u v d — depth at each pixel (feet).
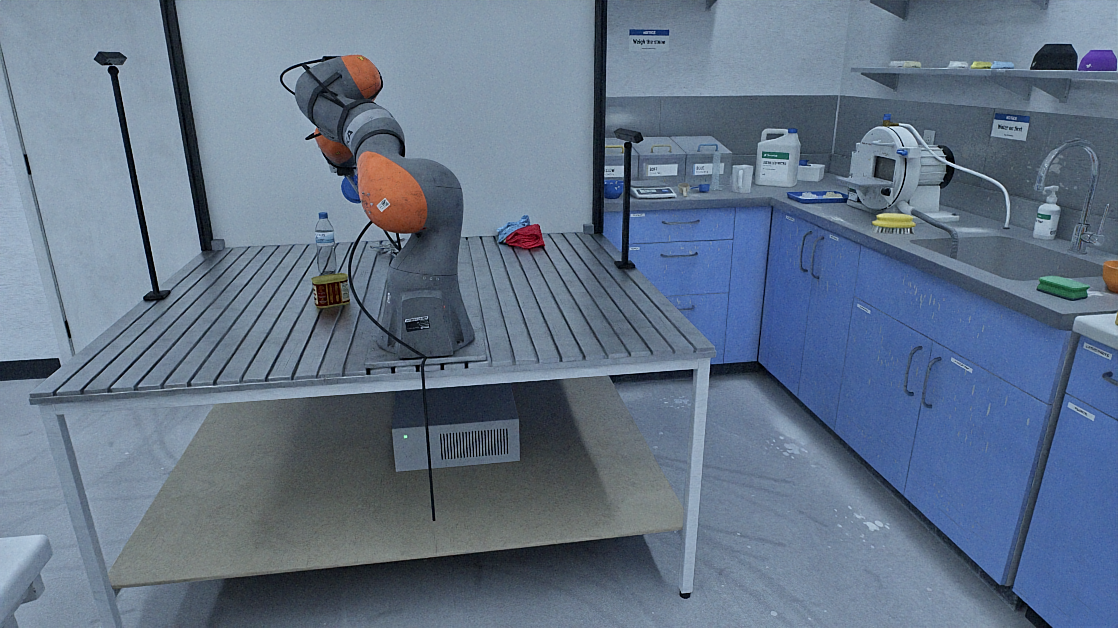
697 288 10.508
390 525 6.513
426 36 8.538
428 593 6.725
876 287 7.884
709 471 8.729
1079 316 5.319
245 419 8.469
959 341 6.626
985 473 6.381
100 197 10.638
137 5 9.883
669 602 6.600
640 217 9.998
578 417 8.499
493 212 9.389
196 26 8.092
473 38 8.633
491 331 6.106
